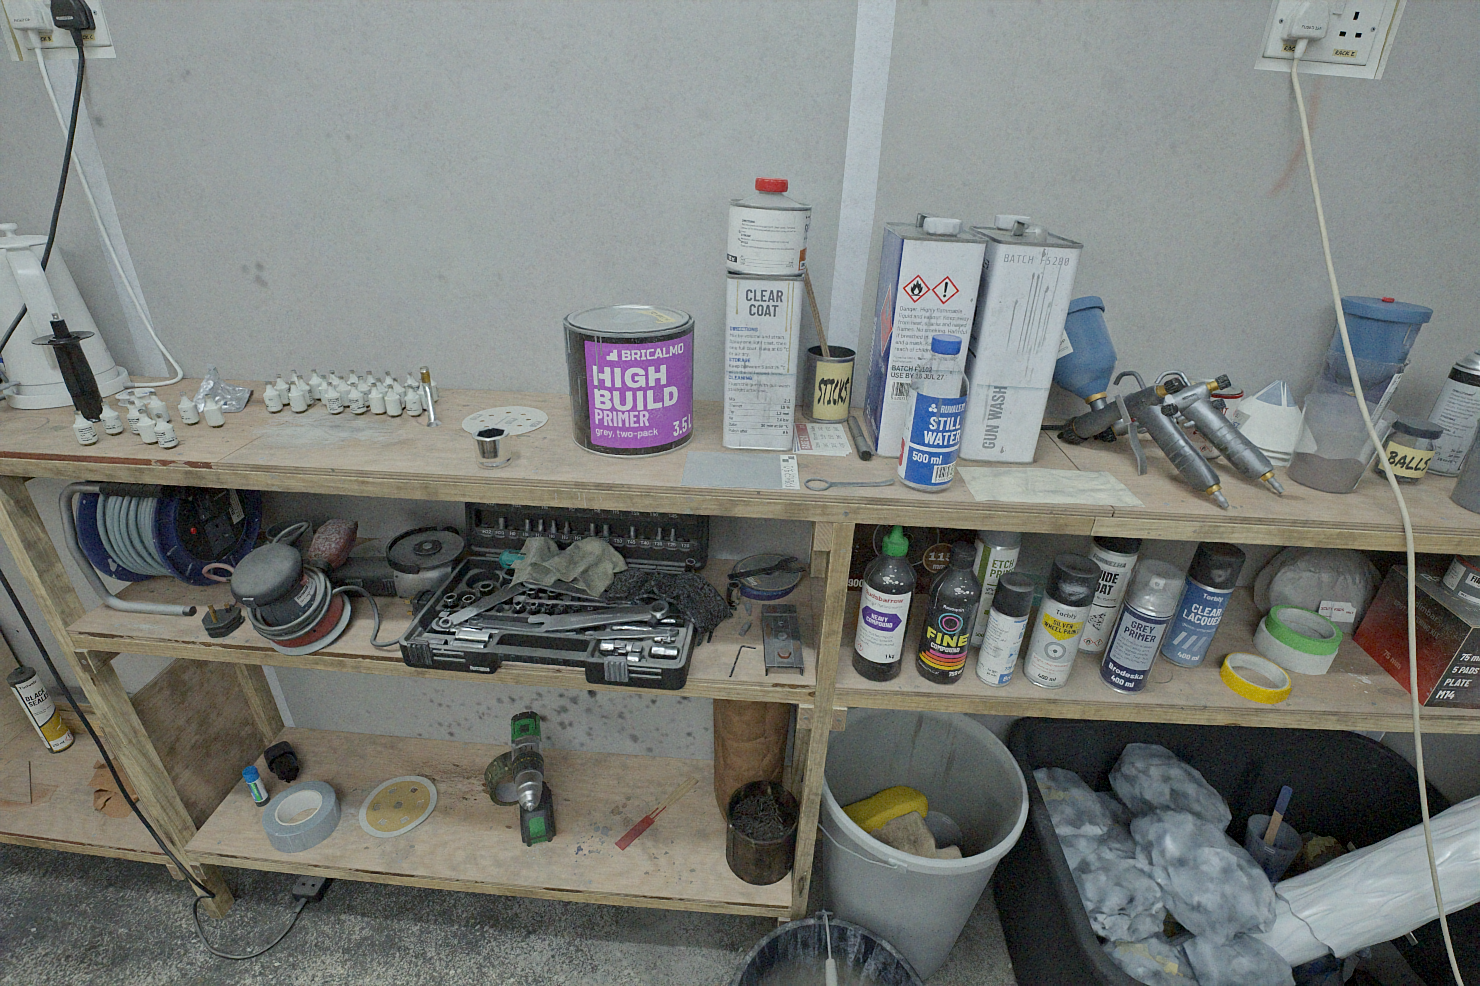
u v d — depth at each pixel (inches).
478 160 39.11
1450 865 37.38
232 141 39.21
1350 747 52.77
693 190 39.28
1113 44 34.84
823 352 40.47
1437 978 44.92
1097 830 47.60
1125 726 53.62
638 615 40.36
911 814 53.17
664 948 53.88
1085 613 36.68
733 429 37.27
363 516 50.54
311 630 39.08
